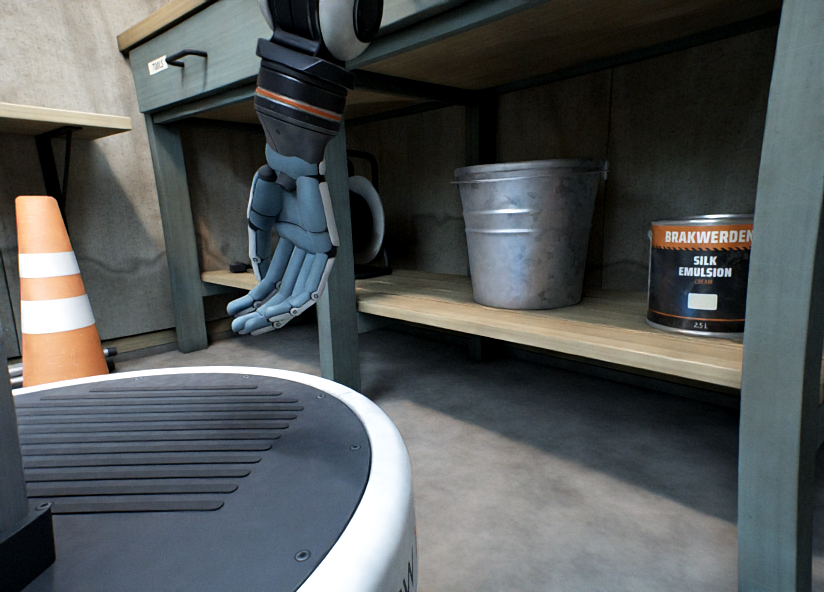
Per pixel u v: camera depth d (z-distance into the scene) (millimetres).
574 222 926
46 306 1116
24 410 512
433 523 735
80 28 1442
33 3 1379
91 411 494
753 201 1008
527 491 804
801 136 486
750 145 1000
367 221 1436
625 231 1173
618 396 1159
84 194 1470
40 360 1122
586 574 639
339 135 1027
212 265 1716
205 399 504
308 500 330
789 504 536
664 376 1175
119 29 1499
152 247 1591
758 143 992
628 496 791
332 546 289
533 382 1254
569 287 959
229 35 1103
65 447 428
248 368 593
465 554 673
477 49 939
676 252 755
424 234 1614
